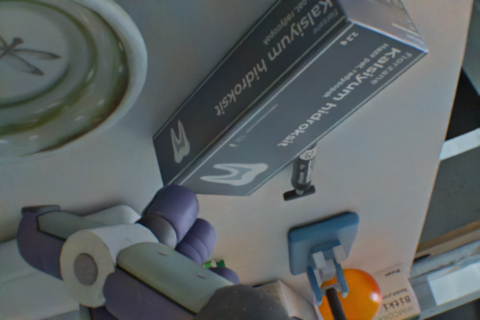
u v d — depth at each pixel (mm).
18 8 157
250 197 366
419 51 201
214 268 191
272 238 459
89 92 199
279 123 222
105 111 200
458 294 2198
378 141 342
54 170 267
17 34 167
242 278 552
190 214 166
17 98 195
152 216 159
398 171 400
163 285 107
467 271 2215
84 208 314
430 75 284
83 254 115
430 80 289
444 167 2173
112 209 307
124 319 112
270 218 414
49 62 184
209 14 199
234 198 360
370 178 397
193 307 103
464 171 2146
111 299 111
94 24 170
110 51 181
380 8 195
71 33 174
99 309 128
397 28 195
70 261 118
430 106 317
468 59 2056
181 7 192
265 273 559
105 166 277
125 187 304
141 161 283
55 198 293
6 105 196
